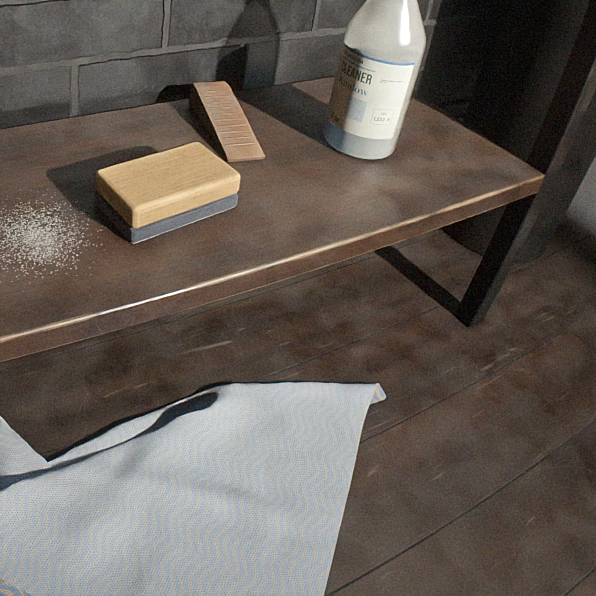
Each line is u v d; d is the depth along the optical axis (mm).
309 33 761
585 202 983
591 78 541
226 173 519
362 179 584
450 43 881
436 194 566
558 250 875
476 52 918
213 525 528
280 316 759
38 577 482
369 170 598
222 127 630
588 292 794
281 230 514
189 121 668
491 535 508
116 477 556
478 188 578
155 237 501
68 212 525
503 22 752
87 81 675
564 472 558
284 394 648
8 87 642
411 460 583
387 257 858
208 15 689
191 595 473
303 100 724
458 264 846
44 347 426
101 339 720
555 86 700
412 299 786
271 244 498
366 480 566
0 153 600
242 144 614
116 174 512
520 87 736
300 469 578
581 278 820
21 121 670
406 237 542
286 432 614
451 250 873
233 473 574
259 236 506
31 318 422
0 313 425
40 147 612
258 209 538
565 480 550
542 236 821
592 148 736
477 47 913
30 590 472
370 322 751
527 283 812
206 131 651
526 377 670
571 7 649
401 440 604
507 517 522
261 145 631
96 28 644
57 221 514
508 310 766
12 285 449
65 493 538
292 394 648
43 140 623
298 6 731
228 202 529
